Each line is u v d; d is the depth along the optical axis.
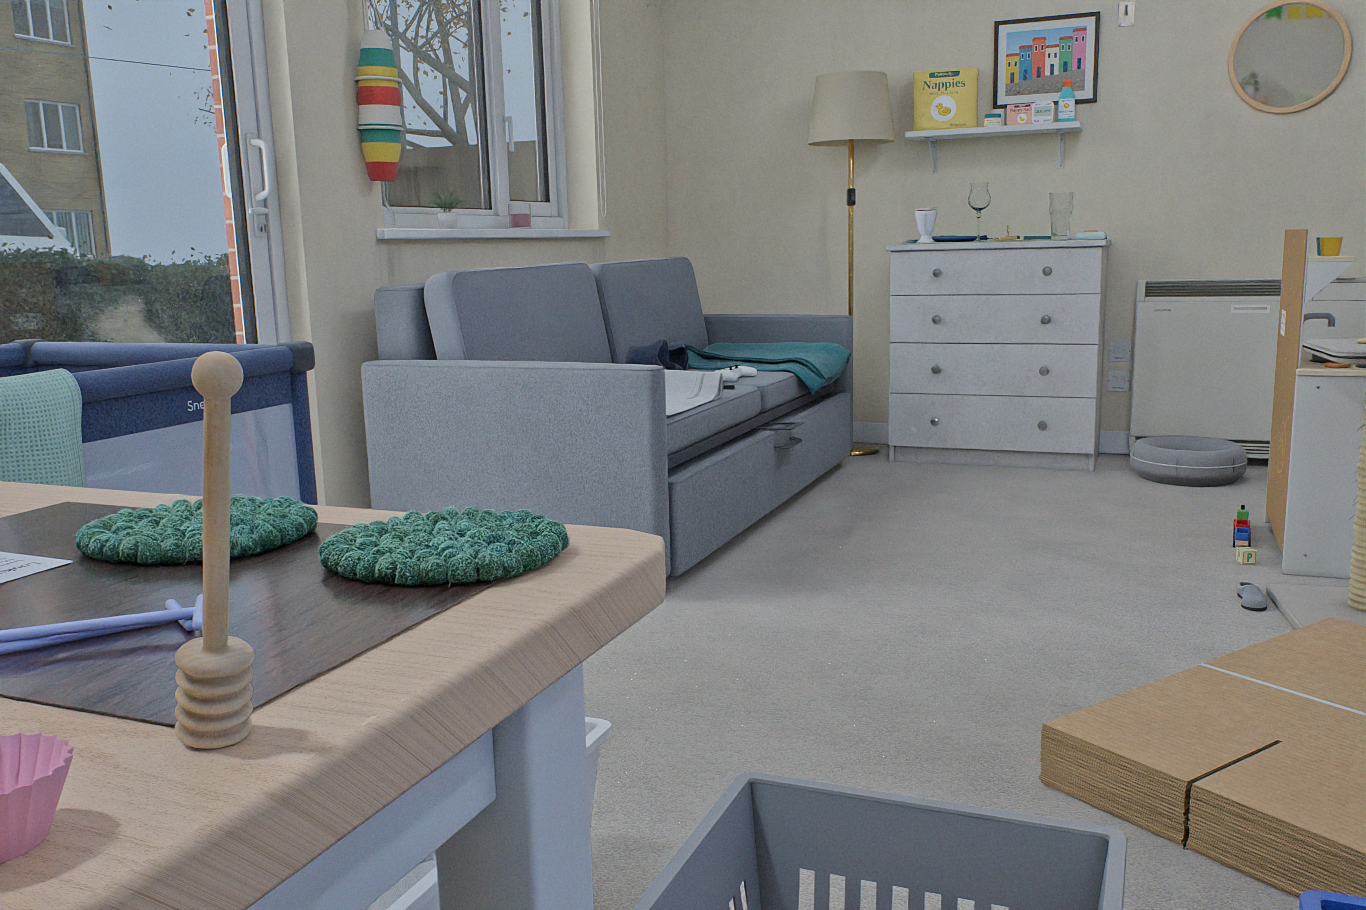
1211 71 4.334
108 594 0.465
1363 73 4.153
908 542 3.423
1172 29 4.358
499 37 4.165
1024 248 4.319
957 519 3.686
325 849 0.314
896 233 4.886
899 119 4.797
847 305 5.022
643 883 1.632
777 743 2.075
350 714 0.341
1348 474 2.910
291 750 0.317
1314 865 1.524
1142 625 2.647
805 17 4.868
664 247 5.248
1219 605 2.774
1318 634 2.255
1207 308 4.335
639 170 4.962
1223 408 4.377
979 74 4.647
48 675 0.376
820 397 4.588
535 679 0.417
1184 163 4.424
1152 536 3.418
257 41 2.954
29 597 0.464
